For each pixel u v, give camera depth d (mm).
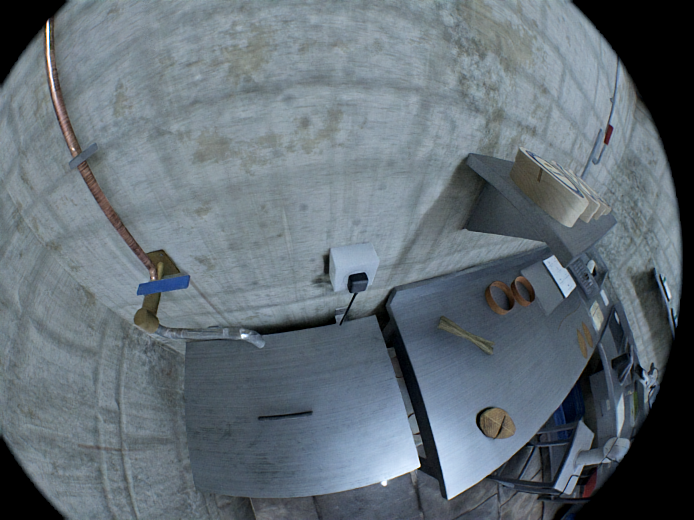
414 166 293
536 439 598
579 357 346
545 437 561
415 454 322
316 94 193
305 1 97
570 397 561
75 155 110
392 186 319
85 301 318
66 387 167
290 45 141
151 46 90
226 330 296
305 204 318
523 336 489
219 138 212
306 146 246
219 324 590
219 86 162
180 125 183
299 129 226
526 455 544
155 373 549
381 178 304
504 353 469
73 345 241
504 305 579
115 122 140
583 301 504
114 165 182
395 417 394
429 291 615
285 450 351
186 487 356
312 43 142
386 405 417
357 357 502
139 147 181
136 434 320
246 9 95
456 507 473
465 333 519
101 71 76
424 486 673
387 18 115
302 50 148
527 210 182
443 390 438
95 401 241
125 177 203
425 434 458
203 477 274
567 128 187
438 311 594
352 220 362
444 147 266
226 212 299
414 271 537
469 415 375
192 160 223
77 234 225
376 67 169
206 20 92
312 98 197
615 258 403
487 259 611
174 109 165
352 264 369
